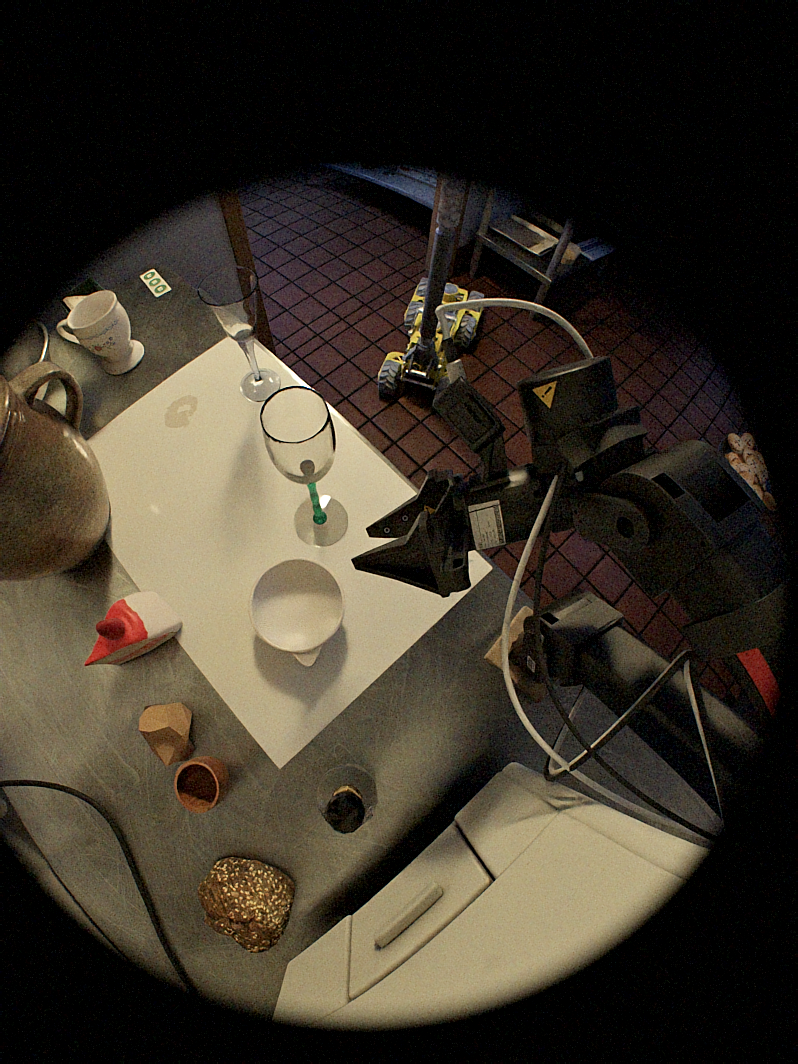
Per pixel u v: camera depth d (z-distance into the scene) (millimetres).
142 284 632
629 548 205
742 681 172
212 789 430
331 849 426
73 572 502
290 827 432
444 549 252
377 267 1771
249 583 497
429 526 260
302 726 457
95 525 450
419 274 1760
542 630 355
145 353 588
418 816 435
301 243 1823
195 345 590
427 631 484
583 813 242
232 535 512
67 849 419
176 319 605
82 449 409
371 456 538
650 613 1371
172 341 593
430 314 1187
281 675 470
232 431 549
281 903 385
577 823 239
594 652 310
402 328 1669
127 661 475
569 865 212
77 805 433
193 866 420
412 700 465
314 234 1842
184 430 550
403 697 466
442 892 283
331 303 1708
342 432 547
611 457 221
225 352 584
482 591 495
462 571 238
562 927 174
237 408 558
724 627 170
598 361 205
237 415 555
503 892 236
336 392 1585
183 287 625
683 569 182
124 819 431
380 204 1920
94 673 471
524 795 321
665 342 1696
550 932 177
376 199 1938
